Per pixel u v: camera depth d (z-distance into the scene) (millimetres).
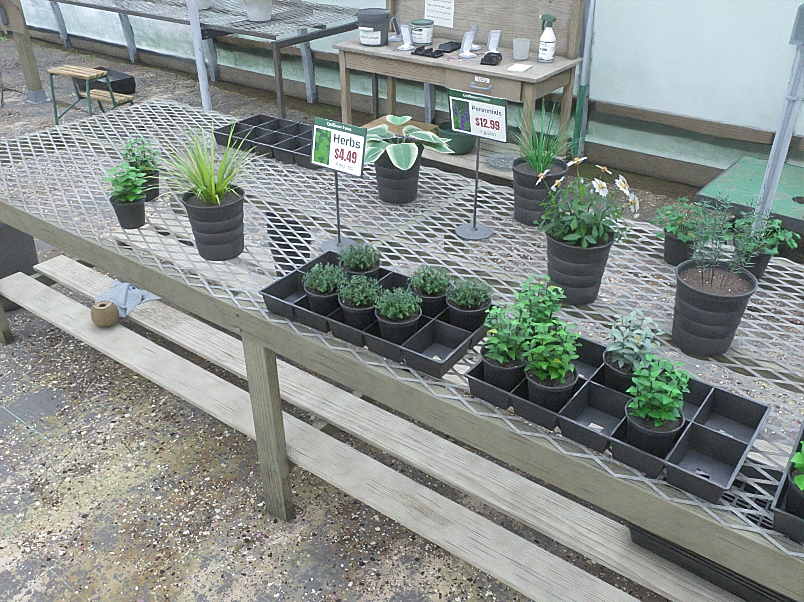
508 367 1490
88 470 2479
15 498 2371
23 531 2254
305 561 2157
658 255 2264
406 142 2433
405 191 2376
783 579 1221
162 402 2789
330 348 1704
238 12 5153
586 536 1925
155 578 2106
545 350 1413
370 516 2304
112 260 2152
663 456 1363
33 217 2347
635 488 1329
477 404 1529
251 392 2070
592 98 4747
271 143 2867
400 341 1651
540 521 1969
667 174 4675
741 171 3856
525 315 1467
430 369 1591
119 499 2367
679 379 1287
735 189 3646
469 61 4098
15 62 7476
